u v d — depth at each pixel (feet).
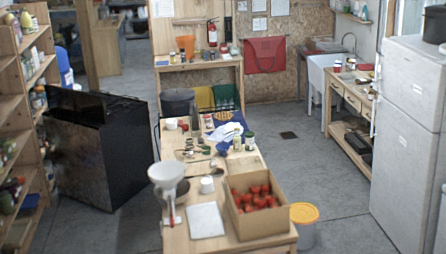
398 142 10.569
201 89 19.572
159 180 7.534
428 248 10.259
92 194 13.104
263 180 8.968
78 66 24.901
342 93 15.199
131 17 32.794
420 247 10.185
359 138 15.301
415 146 9.832
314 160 15.674
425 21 10.186
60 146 13.098
